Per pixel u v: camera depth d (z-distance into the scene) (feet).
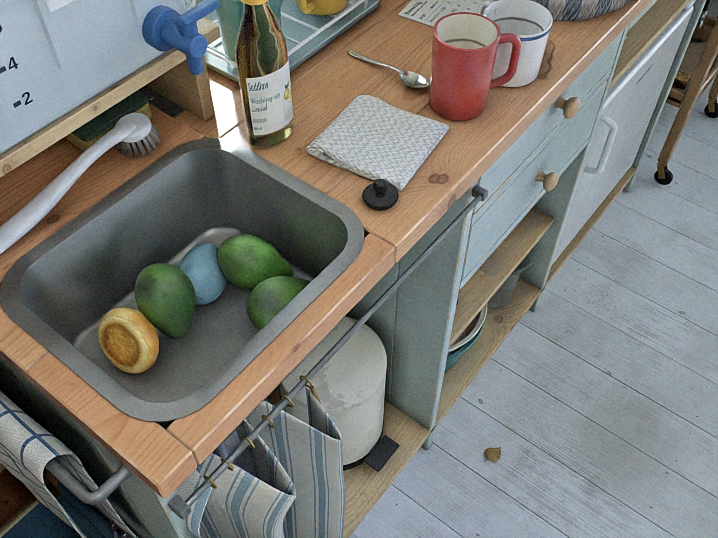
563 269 6.225
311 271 2.995
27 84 2.118
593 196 5.708
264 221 2.997
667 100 6.283
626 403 5.428
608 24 3.439
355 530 4.823
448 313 3.889
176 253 3.076
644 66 4.903
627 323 5.880
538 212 5.152
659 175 6.800
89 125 2.796
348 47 3.307
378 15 3.470
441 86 2.888
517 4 3.105
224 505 2.592
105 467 2.596
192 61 2.372
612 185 6.152
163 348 2.802
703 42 6.741
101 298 2.840
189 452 2.080
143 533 3.218
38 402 2.640
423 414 4.838
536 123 3.468
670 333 5.823
